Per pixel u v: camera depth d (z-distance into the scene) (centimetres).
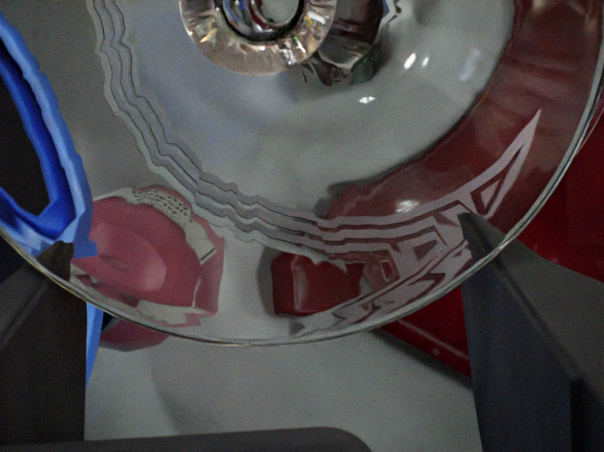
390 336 60.7
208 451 14.2
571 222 58.7
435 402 60.9
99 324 36.6
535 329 17.0
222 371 61.5
